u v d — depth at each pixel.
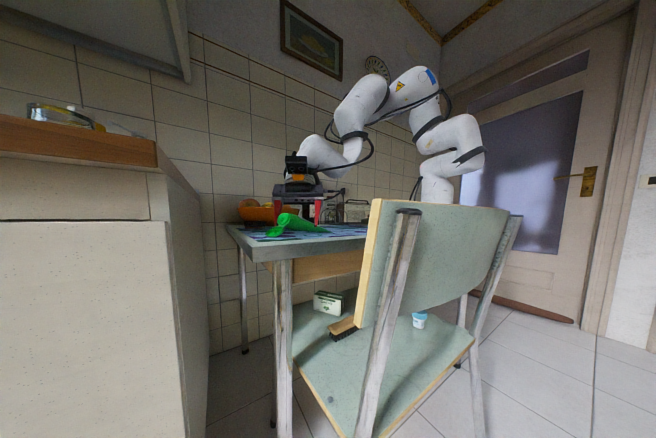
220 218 0.731
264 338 0.875
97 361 0.192
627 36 0.851
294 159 0.338
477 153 0.468
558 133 1.046
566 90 1.004
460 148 0.475
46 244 0.167
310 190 0.367
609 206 0.867
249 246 0.218
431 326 0.425
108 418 0.201
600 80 0.915
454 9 1.257
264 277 0.854
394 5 1.139
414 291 0.185
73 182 0.183
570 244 1.020
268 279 0.865
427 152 0.564
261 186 0.805
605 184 0.910
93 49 0.504
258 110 0.768
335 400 0.252
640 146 0.793
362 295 0.159
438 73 1.477
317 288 1.026
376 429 0.218
